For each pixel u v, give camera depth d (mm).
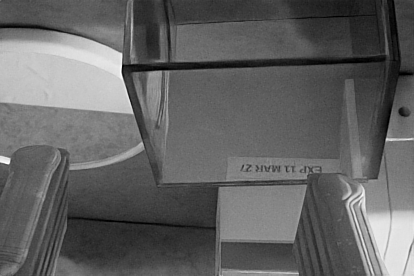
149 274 499
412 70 368
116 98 373
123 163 449
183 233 515
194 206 495
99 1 329
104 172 458
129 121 390
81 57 343
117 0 328
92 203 494
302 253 199
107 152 417
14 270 157
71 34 344
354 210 189
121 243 506
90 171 458
